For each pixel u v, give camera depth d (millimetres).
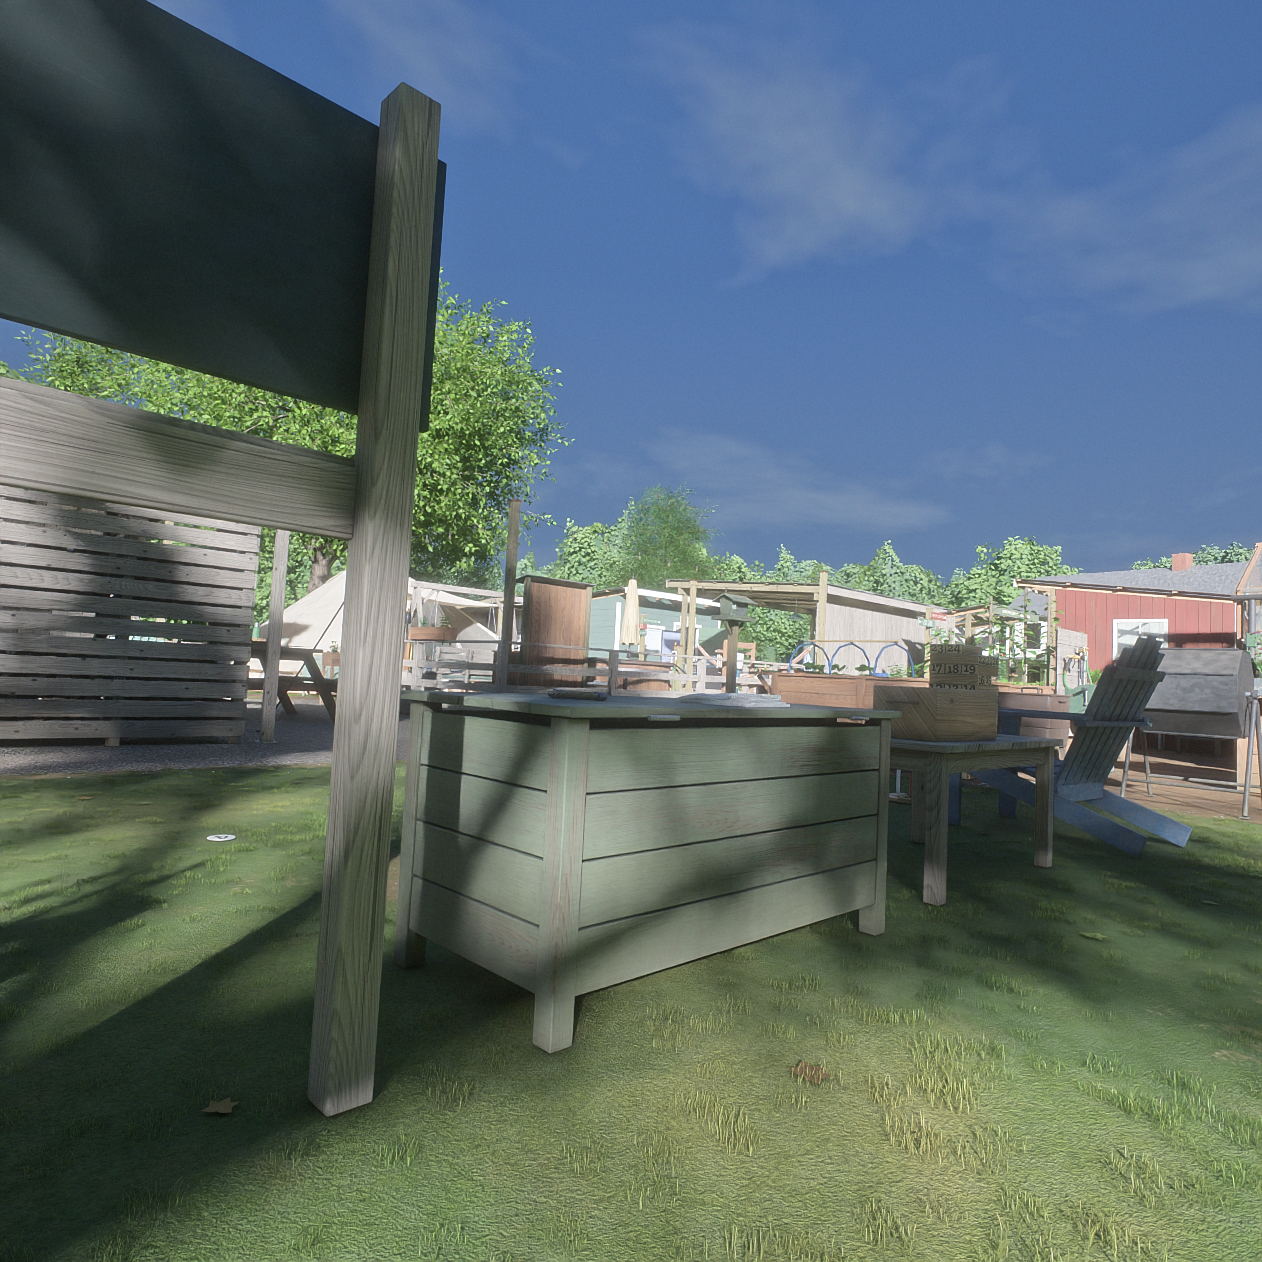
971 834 3728
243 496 1117
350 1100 1162
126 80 1042
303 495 1174
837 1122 1204
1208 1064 1463
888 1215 974
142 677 5775
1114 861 3271
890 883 2706
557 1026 1375
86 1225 909
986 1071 1377
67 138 997
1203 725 5007
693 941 1622
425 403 1336
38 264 975
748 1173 1068
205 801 3498
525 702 1467
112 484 1009
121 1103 1157
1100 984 1846
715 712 1637
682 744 1606
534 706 1445
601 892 1453
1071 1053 1479
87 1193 962
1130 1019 1651
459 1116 1168
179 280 1082
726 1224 965
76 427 983
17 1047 1303
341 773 1191
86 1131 1070
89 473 992
